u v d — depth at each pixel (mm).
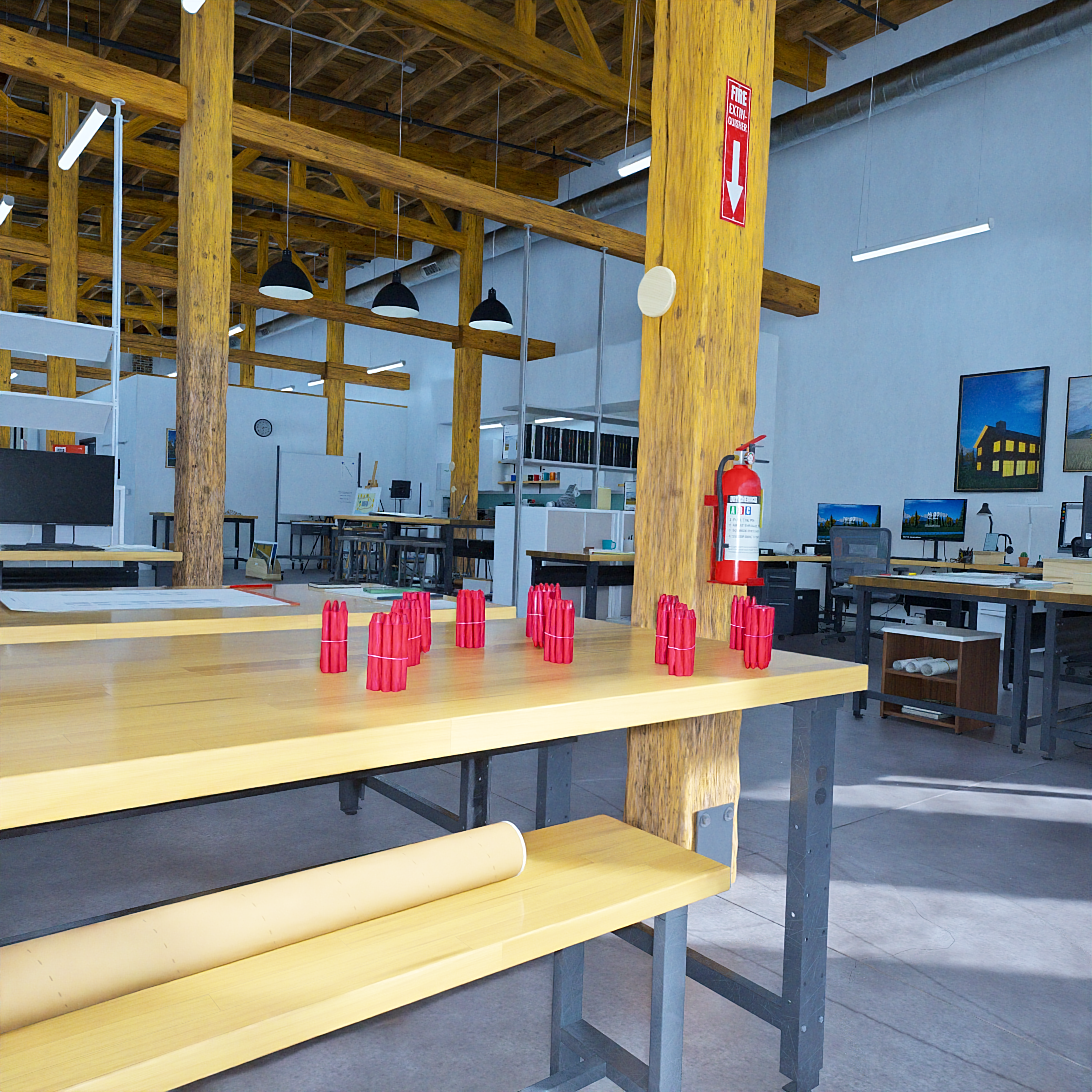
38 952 919
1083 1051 1750
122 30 9145
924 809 3216
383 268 17378
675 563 2365
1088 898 2488
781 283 9238
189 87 5589
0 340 5211
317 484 13281
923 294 8739
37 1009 902
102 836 2668
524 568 7353
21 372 23943
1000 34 7453
